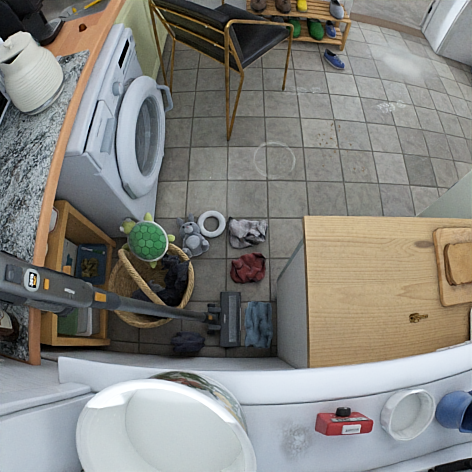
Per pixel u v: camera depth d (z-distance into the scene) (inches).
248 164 68.35
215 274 61.59
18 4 27.25
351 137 70.73
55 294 21.58
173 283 54.58
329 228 29.87
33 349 23.41
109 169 39.83
